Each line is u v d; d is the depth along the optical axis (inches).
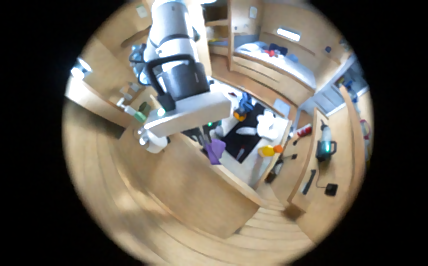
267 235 5.83
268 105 19.46
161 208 6.97
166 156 11.05
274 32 44.54
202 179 9.48
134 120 15.10
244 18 32.55
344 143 7.44
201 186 9.09
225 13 55.43
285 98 57.49
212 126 6.43
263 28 49.09
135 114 12.00
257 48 51.58
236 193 8.37
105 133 10.33
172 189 8.96
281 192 21.54
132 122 14.95
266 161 14.60
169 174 9.90
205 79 4.44
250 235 6.17
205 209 7.68
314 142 15.40
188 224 6.35
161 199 8.21
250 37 53.59
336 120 12.59
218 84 24.78
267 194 23.33
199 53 36.74
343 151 7.06
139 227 2.63
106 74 5.30
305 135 29.16
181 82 3.56
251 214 6.81
